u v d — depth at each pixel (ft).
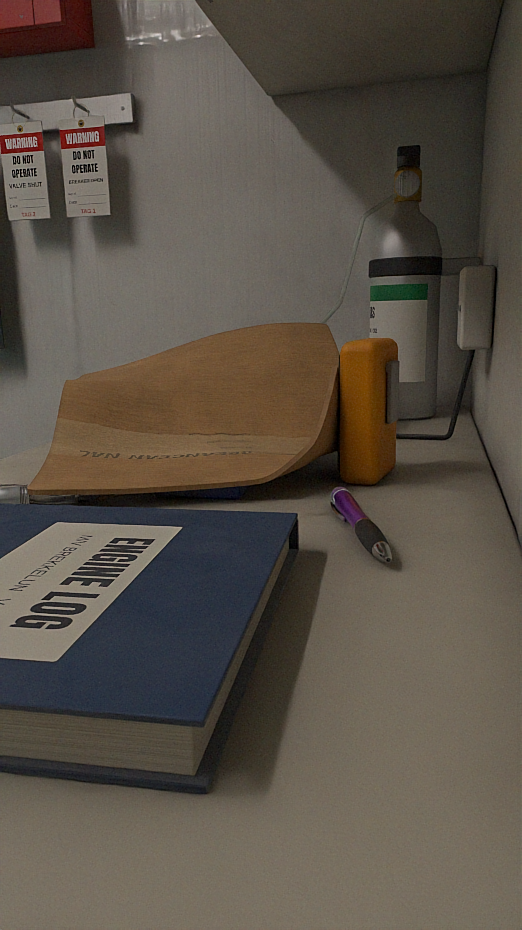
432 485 1.827
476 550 1.338
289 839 0.624
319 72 2.856
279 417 2.256
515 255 1.694
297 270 3.307
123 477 1.764
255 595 0.948
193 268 3.430
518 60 1.798
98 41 3.301
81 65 3.345
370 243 3.199
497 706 0.821
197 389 2.298
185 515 1.327
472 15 2.348
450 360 3.227
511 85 1.943
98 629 0.859
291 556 1.301
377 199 3.150
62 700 0.704
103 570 1.054
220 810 0.662
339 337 3.329
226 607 0.912
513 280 1.715
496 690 0.854
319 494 1.766
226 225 3.343
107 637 0.837
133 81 3.302
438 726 0.784
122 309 3.569
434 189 3.084
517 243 1.663
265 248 3.322
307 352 2.462
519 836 0.623
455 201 3.073
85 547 1.160
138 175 3.395
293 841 0.622
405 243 2.711
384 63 2.775
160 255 3.456
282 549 1.140
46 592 0.977
